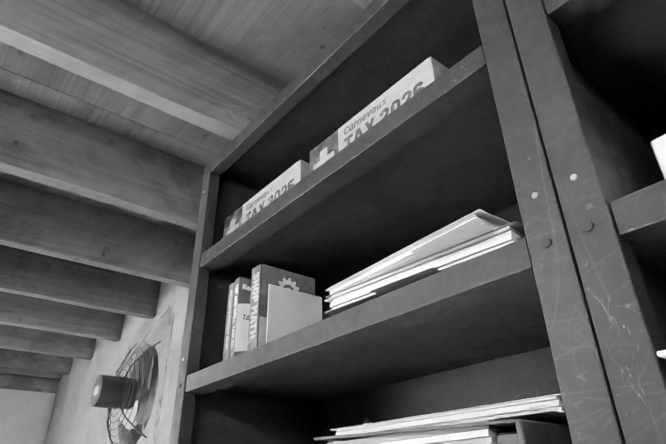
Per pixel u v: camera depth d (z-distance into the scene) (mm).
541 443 381
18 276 1755
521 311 552
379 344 659
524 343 669
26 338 2406
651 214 345
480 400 743
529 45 472
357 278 628
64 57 836
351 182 731
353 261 974
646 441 307
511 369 720
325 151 785
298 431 969
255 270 876
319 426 1003
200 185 1398
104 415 2144
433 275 484
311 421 996
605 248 361
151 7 969
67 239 1512
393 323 528
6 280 1727
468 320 576
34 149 1145
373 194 761
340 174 684
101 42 883
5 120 1128
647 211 348
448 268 473
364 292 606
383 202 782
